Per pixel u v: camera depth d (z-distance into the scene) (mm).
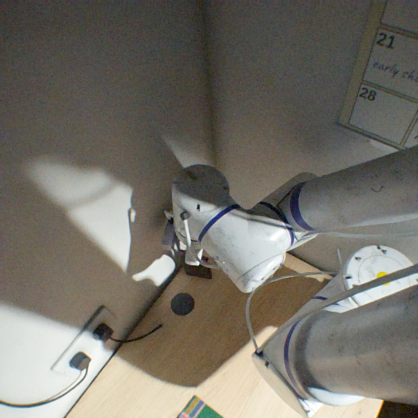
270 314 877
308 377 453
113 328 785
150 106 530
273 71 538
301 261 954
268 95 584
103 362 820
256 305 892
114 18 386
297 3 426
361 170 394
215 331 860
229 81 609
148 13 426
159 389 788
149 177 628
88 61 387
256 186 824
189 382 795
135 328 871
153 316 887
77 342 654
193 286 928
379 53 412
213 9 504
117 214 596
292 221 548
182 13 480
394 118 472
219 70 601
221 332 858
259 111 627
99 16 367
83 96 408
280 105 587
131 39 426
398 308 269
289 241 562
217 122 720
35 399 625
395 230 657
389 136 501
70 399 754
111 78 432
